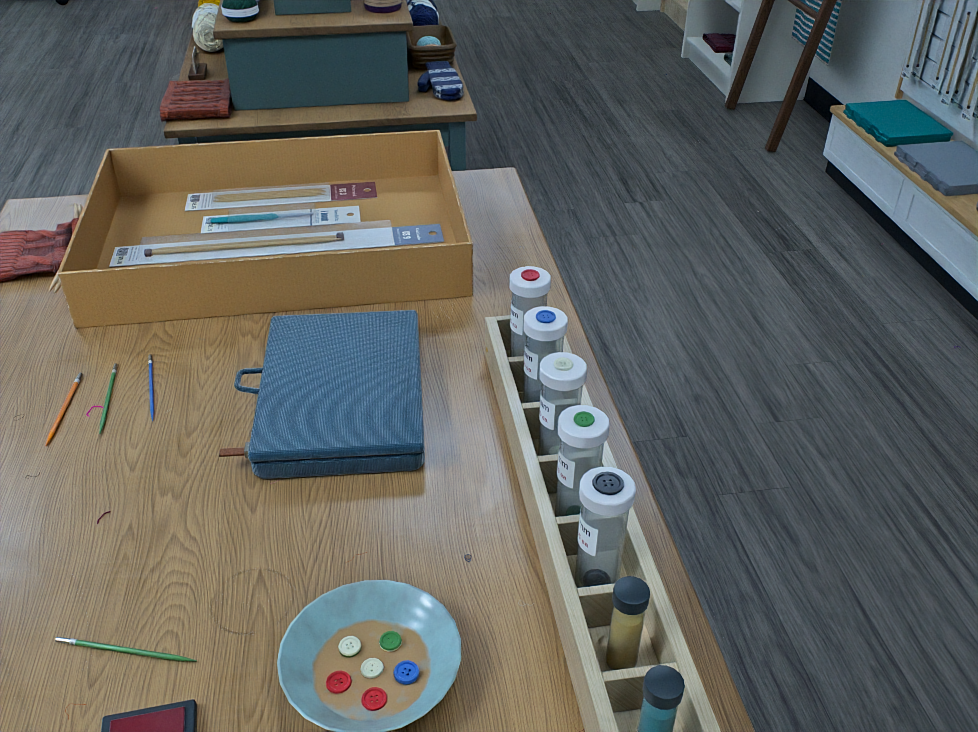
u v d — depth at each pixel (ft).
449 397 3.244
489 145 12.103
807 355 8.467
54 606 2.518
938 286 9.422
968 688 5.720
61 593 2.553
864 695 5.677
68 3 16.979
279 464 2.868
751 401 7.934
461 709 2.278
